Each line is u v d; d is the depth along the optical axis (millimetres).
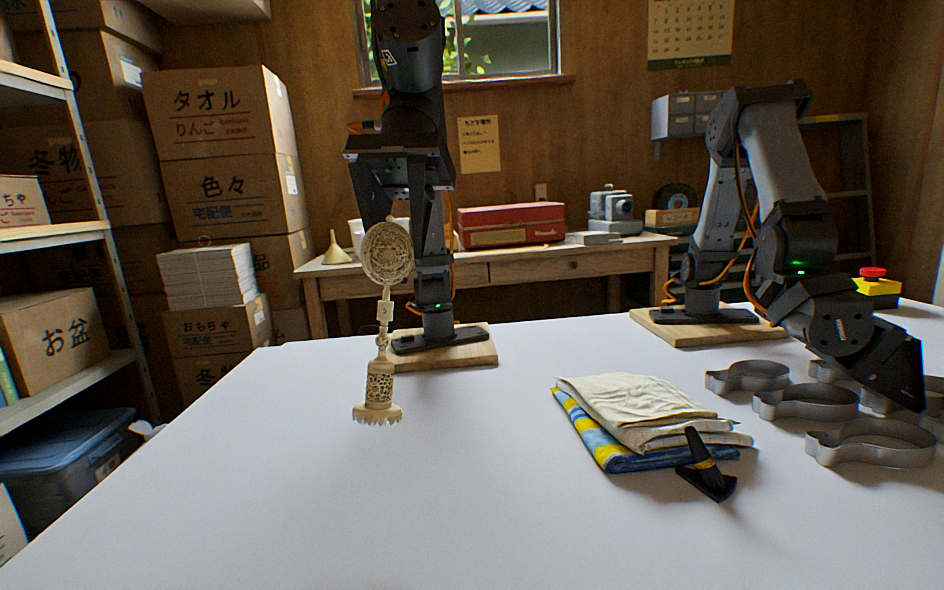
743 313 895
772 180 564
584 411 589
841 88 2102
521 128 2058
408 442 583
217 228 1748
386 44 410
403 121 458
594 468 501
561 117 2057
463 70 2002
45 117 1620
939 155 1820
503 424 608
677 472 478
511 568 379
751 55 2042
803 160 563
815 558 365
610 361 786
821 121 2008
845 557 364
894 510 408
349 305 2210
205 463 573
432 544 412
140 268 1736
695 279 865
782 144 577
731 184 737
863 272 945
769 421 564
